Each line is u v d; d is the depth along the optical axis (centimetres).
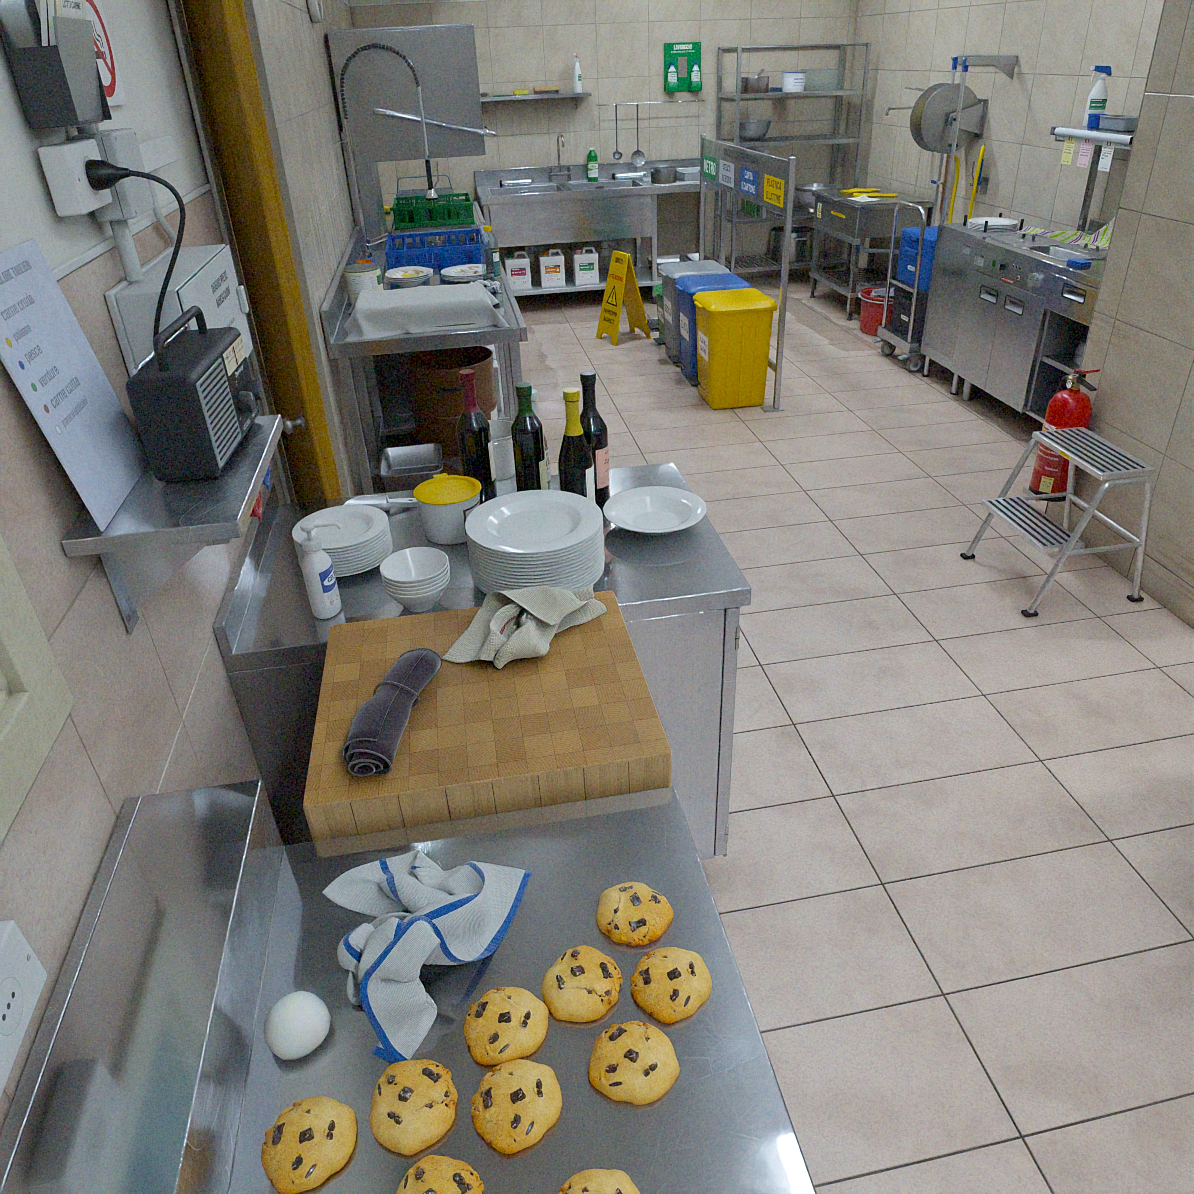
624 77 682.6
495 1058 88.7
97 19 127.4
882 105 667.8
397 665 133.3
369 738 118.2
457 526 183.3
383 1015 90.7
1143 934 199.1
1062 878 213.8
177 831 102.2
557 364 582.4
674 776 188.7
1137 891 209.4
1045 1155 159.8
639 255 748.3
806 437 460.0
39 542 94.4
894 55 640.3
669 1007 92.4
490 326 338.4
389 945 93.3
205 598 149.2
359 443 344.2
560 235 672.1
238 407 120.0
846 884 215.2
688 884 108.3
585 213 667.1
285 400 207.8
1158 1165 157.1
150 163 137.8
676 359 536.3
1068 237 461.4
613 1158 81.2
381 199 520.2
